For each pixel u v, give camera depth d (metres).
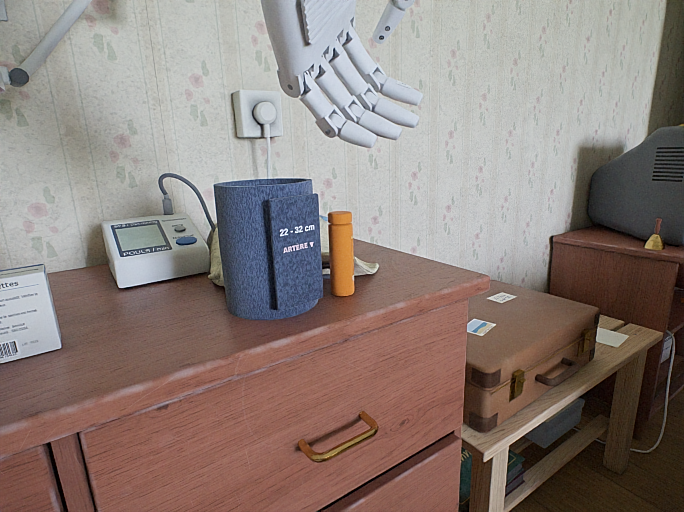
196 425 0.357
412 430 0.528
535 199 1.371
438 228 1.131
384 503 0.525
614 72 1.498
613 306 1.334
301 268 0.421
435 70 1.013
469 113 1.111
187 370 0.334
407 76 0.968
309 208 0.415
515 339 0.846
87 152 0.643
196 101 0.718
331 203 0.918
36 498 0.297
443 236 1.149
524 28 1.170
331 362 0.429
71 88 0.616
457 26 1.026
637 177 1.311
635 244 1.291
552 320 0.928
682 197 1.190
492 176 1.219
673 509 1.106
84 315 0.456
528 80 1.226
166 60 0.680
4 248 0.609
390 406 0.495
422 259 0.629
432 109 1.033
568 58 1.320
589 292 1.391
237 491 0.394
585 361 0.990
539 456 1.310
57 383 0.320
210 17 0.705
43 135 0.609
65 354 0.367
